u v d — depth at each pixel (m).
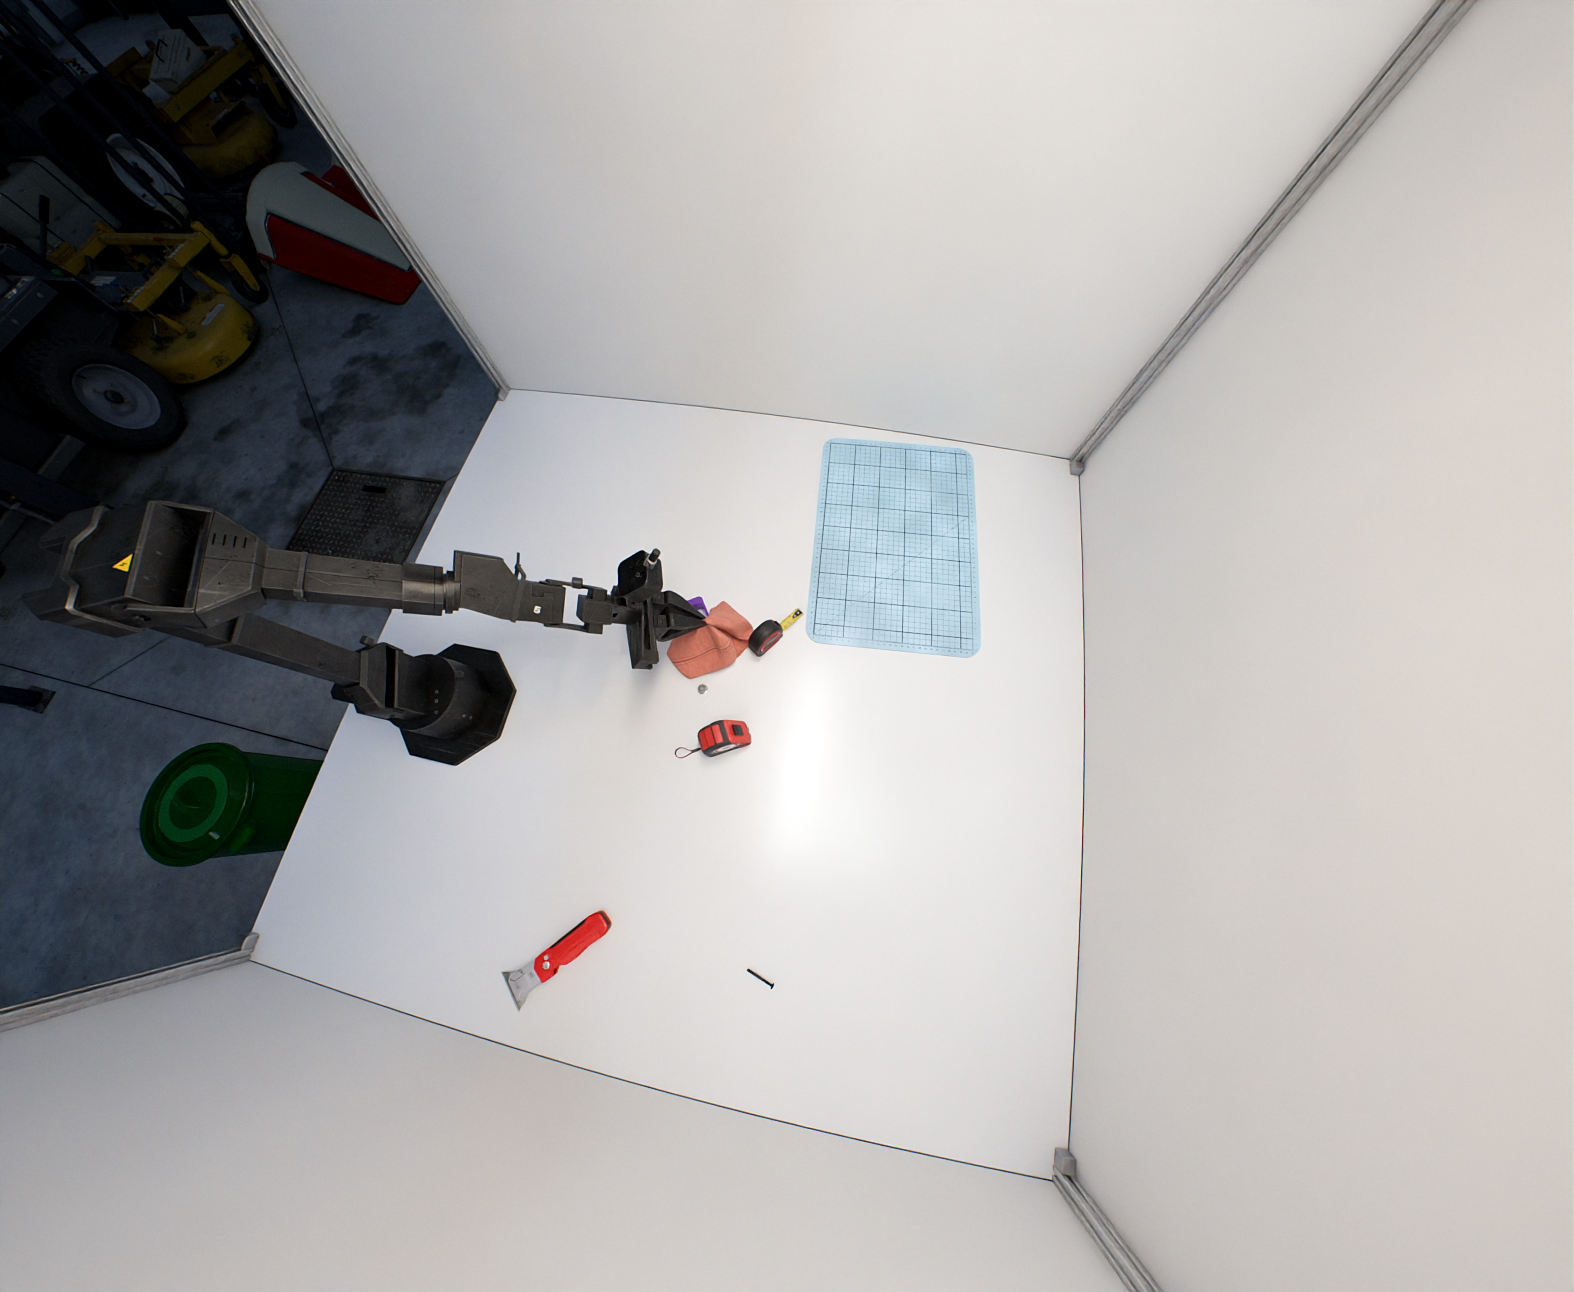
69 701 1.582
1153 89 0.379
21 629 1.689
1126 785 0.553
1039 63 0.381
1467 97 0.289
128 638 1.656
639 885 0.620
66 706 1.576
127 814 1.445
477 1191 0.362
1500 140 0.269
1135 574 0.604
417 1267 0.296
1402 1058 0.254
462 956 0.597
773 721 0.682
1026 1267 0.386
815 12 0.379
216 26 3.573
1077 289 0.551
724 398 0.843
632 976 0.586
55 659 1.640
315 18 0.426
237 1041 0.454
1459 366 0.282
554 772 0.669
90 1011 0.437
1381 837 0.289
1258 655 0.405
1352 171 0.369
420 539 1.738
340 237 2.067
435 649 0.736
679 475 0.823
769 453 0.831
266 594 0.339
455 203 0.585
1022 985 0.567
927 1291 0.351
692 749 0.674
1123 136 0.413
